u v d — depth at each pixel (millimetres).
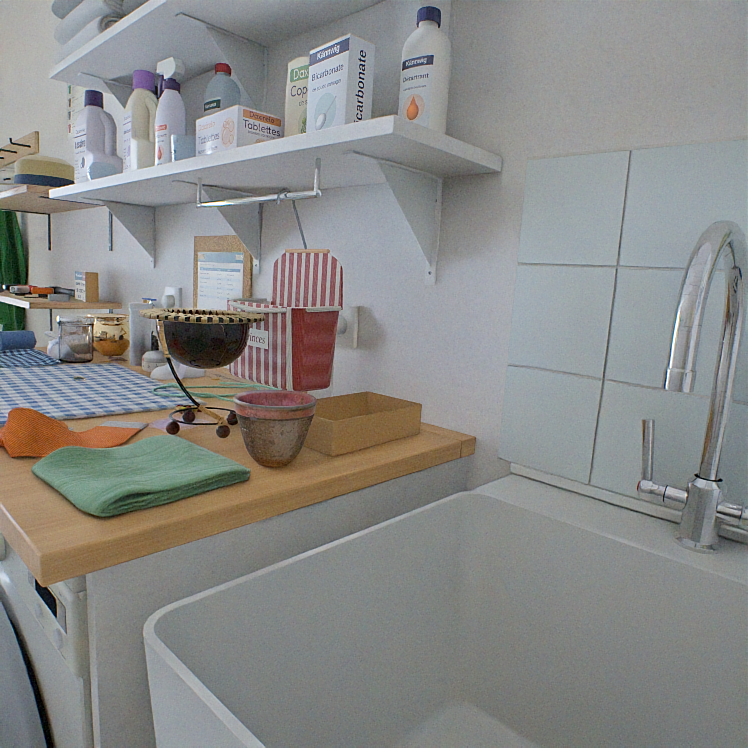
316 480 673
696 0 654
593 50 743
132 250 1762
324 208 1133
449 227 927
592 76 747
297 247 1200
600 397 767
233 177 1054
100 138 1491
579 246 770
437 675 768
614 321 745
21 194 1670
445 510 741
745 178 629
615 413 753
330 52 826
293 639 566
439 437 899
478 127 875
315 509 691
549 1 779
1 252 2463
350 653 631
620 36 718
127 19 1139
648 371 720
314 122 865
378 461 759
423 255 969
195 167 989
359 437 800
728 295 594
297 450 708
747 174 627
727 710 571
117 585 517
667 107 687
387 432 847
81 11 1315
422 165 846
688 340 463
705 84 656
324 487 682
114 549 500
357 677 644
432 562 731
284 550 664
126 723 545
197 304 1485
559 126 785
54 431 723
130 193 1360
